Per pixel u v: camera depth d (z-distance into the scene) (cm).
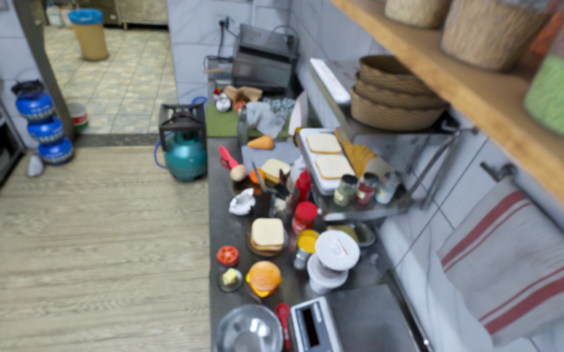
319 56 152.9
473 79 24.4
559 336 46.8
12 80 200.4
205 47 214.3
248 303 86.0
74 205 205.0
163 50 421.4
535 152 17.6
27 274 164.8
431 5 33.5
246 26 188.5
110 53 392.0
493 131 20.5
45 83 208.7
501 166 57.0
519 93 23.8
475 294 56.2
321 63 86.2
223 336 75.9
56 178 220.4
